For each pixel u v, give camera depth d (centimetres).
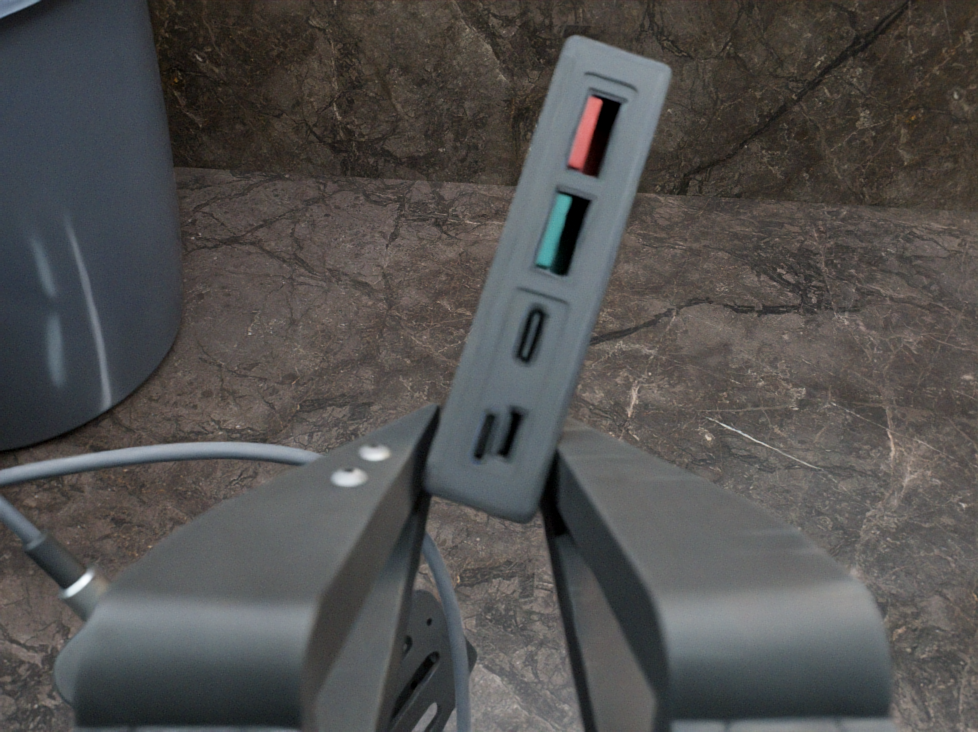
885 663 7.0
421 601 30.0
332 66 62.4
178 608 7.1
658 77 12.3
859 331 57.8
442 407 52.7
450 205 67.2
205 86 64.5
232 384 53.8
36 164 36.6
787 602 7.2
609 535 8.8
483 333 11.8
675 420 52.2
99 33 37.0
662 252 63.4
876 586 44.5
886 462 50.1
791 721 7.0
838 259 63.1
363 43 60.8
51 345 43.5
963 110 61.0
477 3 57.9
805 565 7.7
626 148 12.2
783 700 6.9
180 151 69.2
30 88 34.6
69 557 20.3
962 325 58.3
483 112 64.3
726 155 65.4
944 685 40.9
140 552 45.4
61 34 34.8
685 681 6.9
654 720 7.4
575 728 39.3
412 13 58.8
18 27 32.8
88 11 35.9
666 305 59.4
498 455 11.7
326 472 10.5
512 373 11.8
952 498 48.4
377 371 54.7
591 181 12.1
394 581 11.6
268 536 8.5
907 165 64.8
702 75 60.6
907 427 52.0
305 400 52.9
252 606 7.1
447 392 53.5
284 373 54.5
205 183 68.9
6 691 40.2
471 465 11.6
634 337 57.1
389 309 58.8
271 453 19.5
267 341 56.5
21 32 33.0
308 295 59.7
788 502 48.1
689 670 6.9
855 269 62.3
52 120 36.2
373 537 9.4
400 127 65.8
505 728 39.3
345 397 53.1
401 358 55.5
